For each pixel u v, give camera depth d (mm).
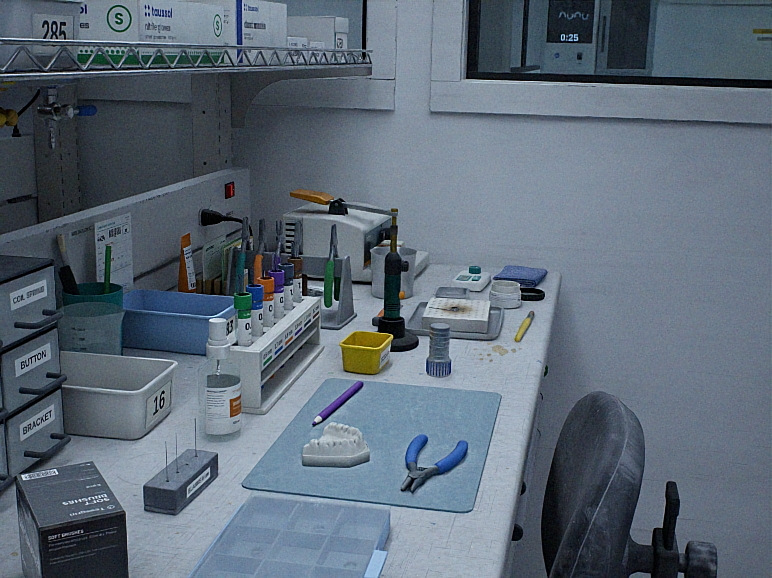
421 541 854
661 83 1889
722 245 1890
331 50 1607
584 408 1225
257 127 2041
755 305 1903
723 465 1989
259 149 2051
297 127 2022
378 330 1418
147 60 1004
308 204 1930
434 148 1970
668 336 1954
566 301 1982
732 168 1854
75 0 849
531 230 1965
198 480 928
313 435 1078
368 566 759
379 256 1670
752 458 1973
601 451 1039
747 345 1924
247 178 2012
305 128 2019
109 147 2124
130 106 2092
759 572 2024
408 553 833
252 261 1557
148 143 2102
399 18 1926
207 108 1919
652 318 1952
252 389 1135
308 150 2028
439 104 1935
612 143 1892
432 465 1006
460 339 1463
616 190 1910
